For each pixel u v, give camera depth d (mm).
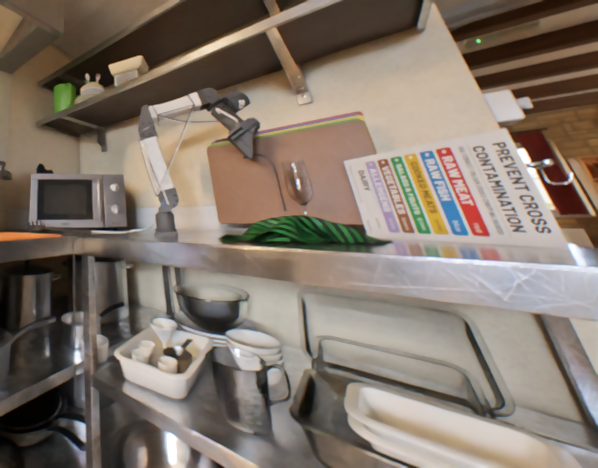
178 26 1259
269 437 539
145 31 1291
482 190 521
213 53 988
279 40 913
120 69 1365
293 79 1067
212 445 529
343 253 428
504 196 495
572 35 2413
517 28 2381
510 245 489
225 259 546
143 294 1363
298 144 882
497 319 671
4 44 1492
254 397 554
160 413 610
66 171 1798
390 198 668
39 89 1805
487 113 739
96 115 1575
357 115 826
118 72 1371
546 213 452
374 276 400
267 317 993
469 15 1482
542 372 619
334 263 433
